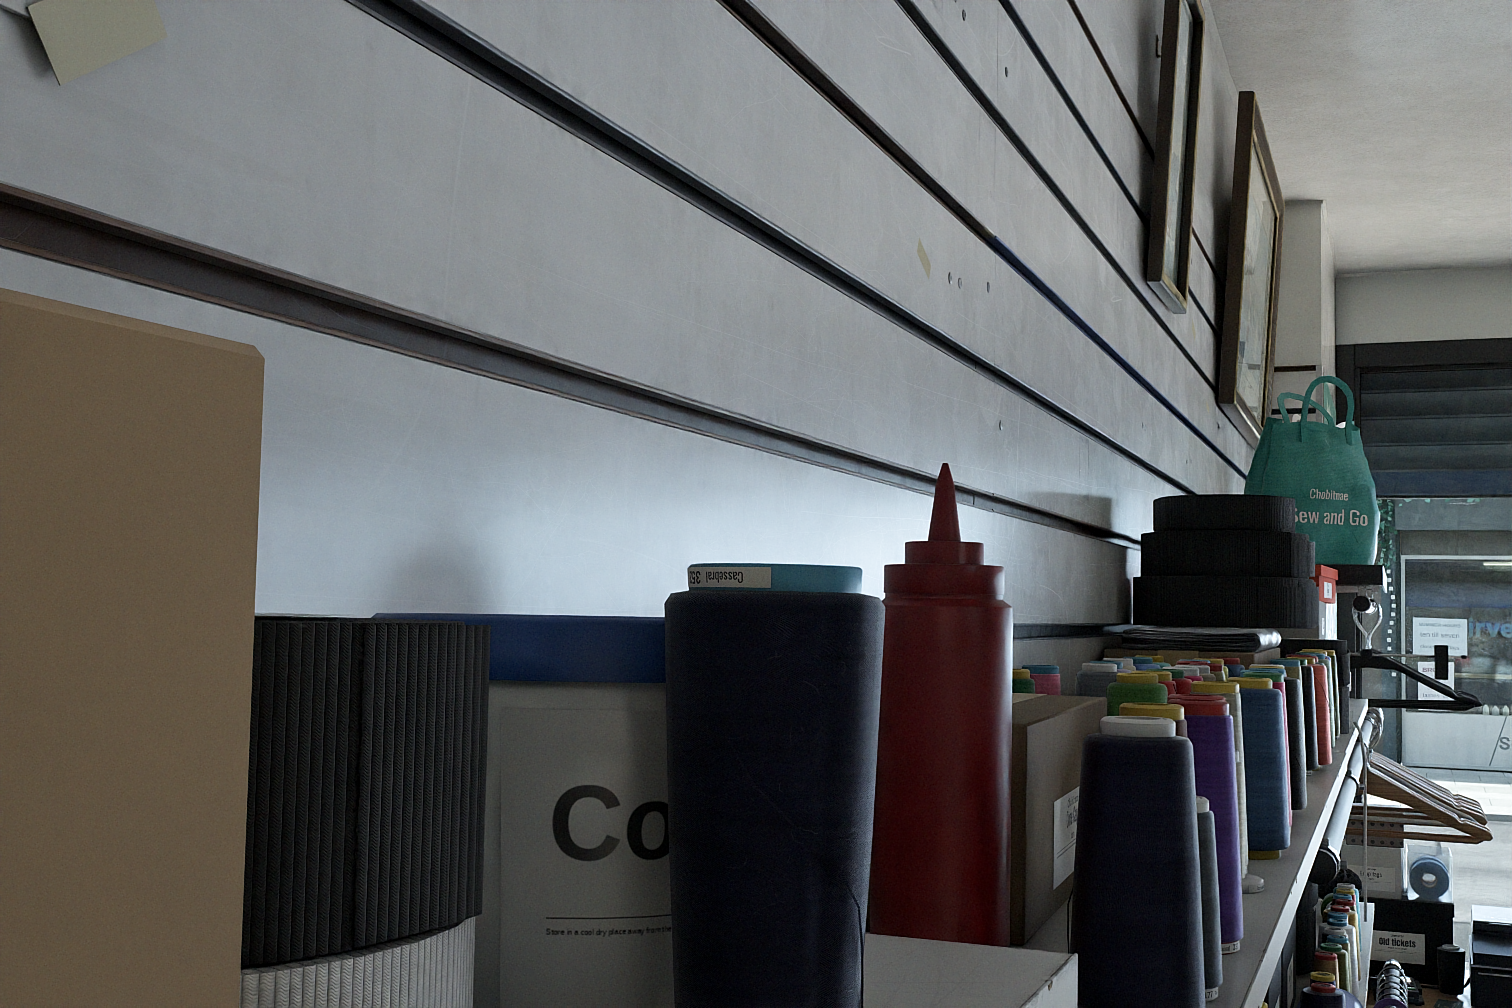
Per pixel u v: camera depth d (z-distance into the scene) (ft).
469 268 1.731
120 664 0.399
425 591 1.650
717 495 2.357
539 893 1.142
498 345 1.791
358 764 0.790
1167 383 6.950
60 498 0.382
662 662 1.154
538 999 1.142
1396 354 14.461
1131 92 6.048
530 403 1.851
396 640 0.811
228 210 1.375
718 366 2.363
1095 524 5.290
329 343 1.503
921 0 3.381
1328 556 9.307
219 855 0.430
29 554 0.374
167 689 0.413
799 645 1.018
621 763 1.147
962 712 1.973
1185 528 5.686
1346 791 5.680
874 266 3.070
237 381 0.437
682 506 2.242
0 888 0.366
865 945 1.597
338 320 1.595
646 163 2.251
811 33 2.745
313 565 1.480
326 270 1.500
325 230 1.499
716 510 2.353
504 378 1.796
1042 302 4.517
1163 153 6.267
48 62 1.192
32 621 0.374
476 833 0.870
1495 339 14.161
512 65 1.822
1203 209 8.266
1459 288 14.318
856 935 1.049
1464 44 8.778
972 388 3.769
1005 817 2.007
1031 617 4.365
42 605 0.377
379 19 1.580
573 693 1.144
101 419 0.394
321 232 1.493
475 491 1.740
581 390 2.069
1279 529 5.667
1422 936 12.197
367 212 1.560
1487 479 14.537
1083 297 5.106
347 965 0.771
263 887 0.751
